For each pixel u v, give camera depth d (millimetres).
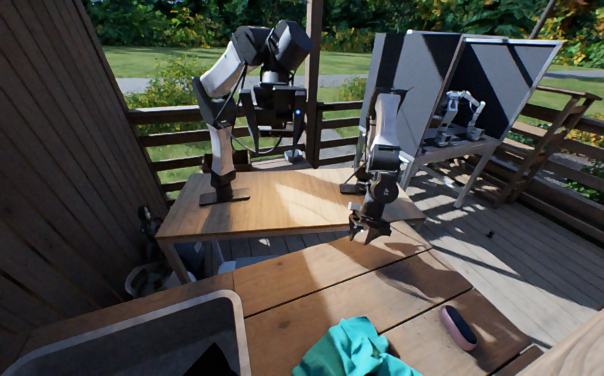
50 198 733
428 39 1195
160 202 1774
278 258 632
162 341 535
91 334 456
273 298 535
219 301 538
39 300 638
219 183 794
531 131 2047
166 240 720
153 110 1487
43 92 793
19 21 750
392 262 637
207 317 552
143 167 1573
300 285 566
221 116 613
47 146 763
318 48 1644
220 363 550
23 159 665
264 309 514
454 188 2159
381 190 493
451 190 2471
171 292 538
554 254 1762
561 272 1622
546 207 2081
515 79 1608
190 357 562
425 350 457
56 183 770
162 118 1547
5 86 653
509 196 2267
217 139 672
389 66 1487
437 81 1193
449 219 2063
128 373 531
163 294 534
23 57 737
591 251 1805
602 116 3087
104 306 889
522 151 2007
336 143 2227
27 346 437
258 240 1765
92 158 1002
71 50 1005
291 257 637
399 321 503
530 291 1487
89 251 866
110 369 516
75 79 992
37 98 761
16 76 697
